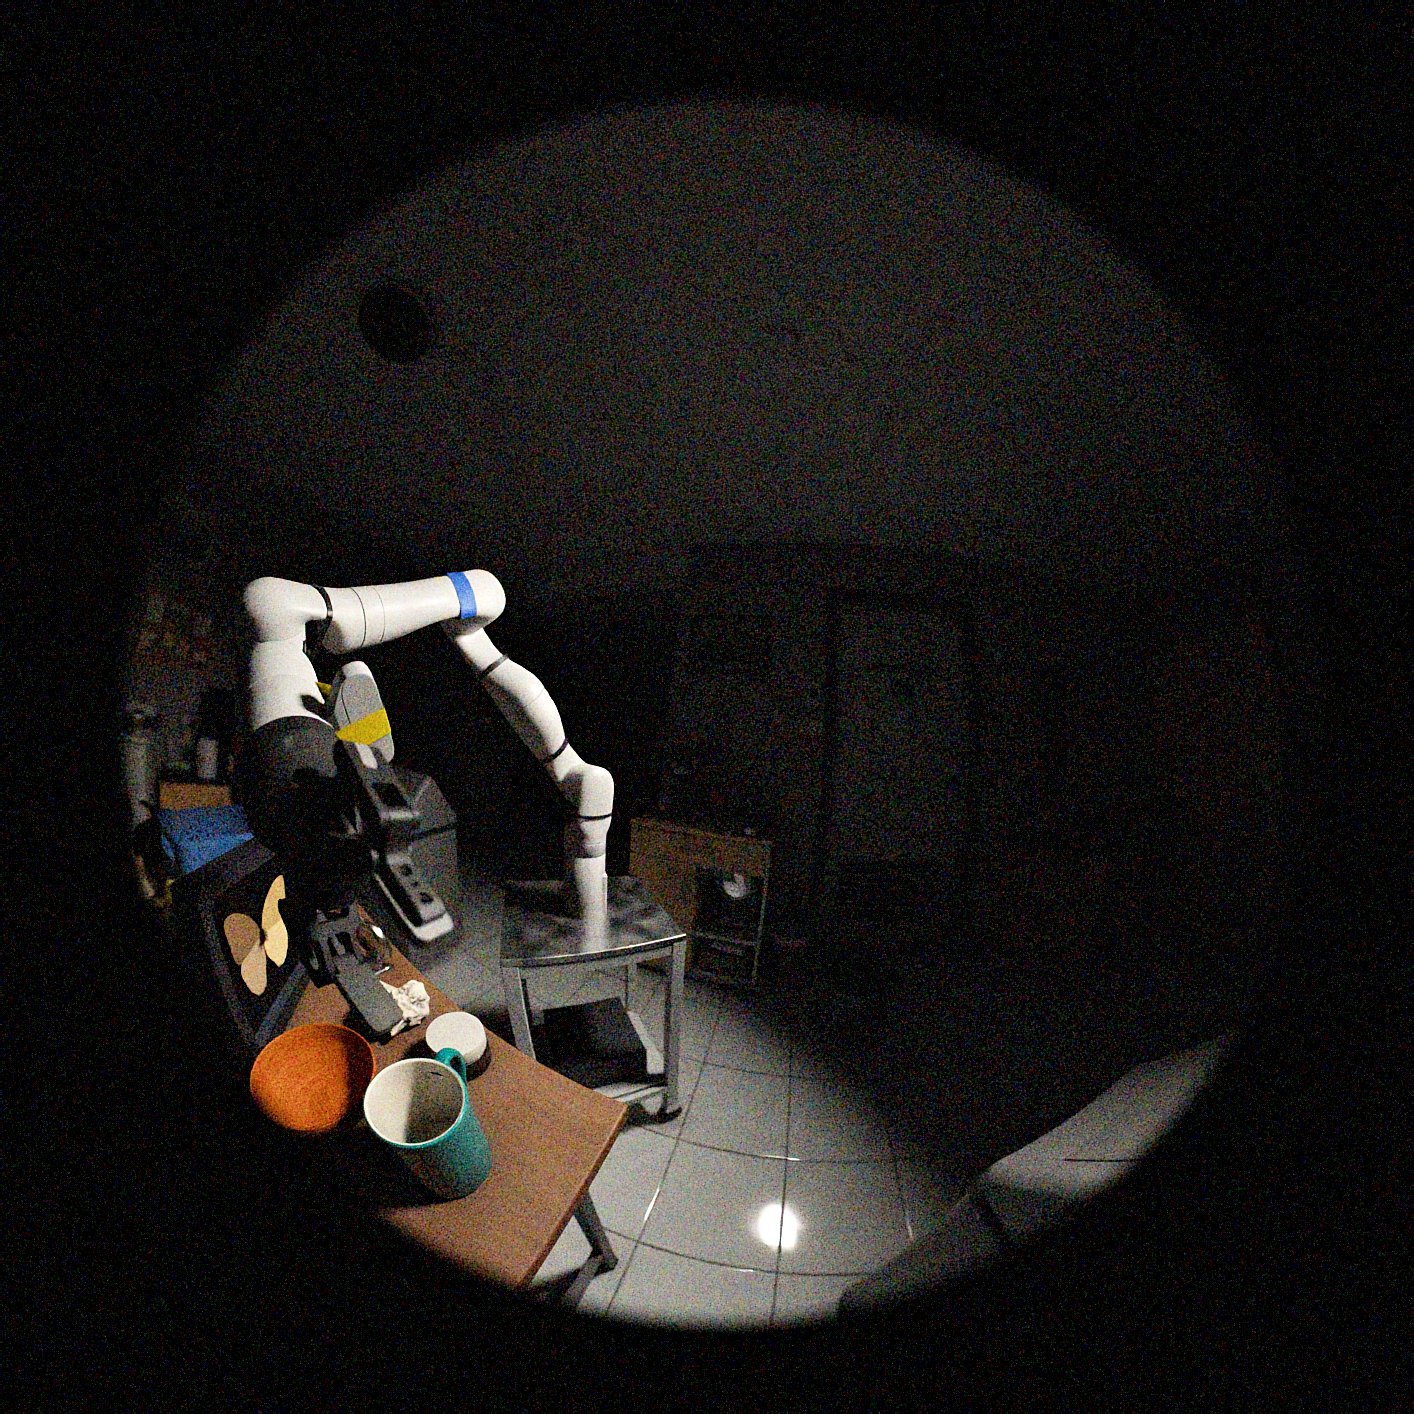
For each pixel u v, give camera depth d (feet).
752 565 5.697
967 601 4.754
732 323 1.817
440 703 7.381
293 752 0.236
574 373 2.278
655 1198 0.695
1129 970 1.668
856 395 2.458
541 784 11.111
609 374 2.368
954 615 5.065
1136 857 2.274
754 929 4.009
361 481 2.749
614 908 1.982
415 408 2.009
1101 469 1.834
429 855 2.886
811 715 5.095
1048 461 2.235
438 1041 0.437
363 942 0.628
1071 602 4.220
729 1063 2.244
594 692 15.305
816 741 5.018
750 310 1.663
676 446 3.550
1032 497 2.916
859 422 2.820
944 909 4.342
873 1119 1.365
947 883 4.419
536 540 5.693
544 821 10.649
